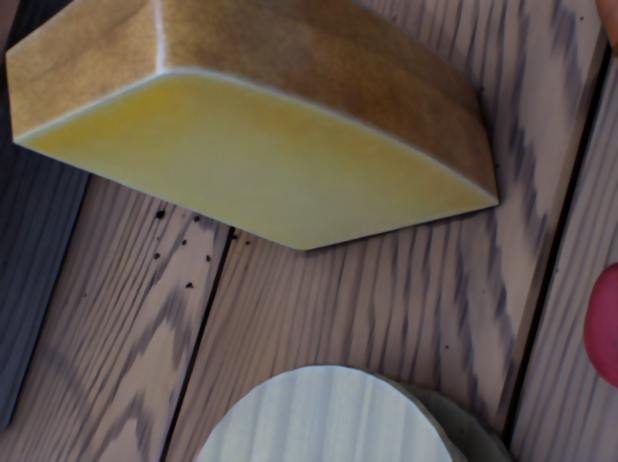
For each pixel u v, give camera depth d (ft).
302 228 0.936
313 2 0.757
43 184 1.192
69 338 1.197
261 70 0.690
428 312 0.920
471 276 0.903
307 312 1.001
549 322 0.850
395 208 0.899
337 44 0.755
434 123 0.824
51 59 0.740
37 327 1.218
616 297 0.738
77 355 1.182
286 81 0.702
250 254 1.066
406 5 1.028
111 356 1.148
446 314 0.908
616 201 0.843
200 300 1.090
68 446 1.150
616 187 0.846
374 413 0.786
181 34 0.670
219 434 0.872
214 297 1.098
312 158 0.792
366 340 0.952
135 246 1.172
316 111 0.718
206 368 1.061
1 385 1.192
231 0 0.699
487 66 0.952
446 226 0.932
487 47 0.957
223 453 0.864
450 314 0.906
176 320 1.102
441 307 0.913
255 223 0.919
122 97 0.688
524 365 0.869
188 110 0.709
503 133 0.922
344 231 0.949
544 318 0.853
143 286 1.147
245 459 0.849
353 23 0.784
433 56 0.874
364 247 0.981
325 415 0.813
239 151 0.775
